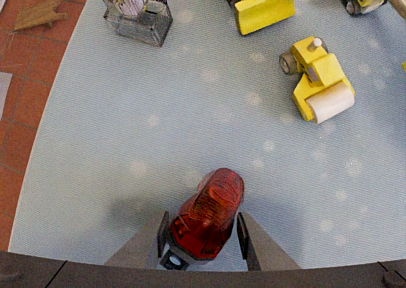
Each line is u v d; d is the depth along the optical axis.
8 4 1.261
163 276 0.068
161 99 0.235
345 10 0.234
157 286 0.064
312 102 0.208
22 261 0.068
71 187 0.231
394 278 0.060
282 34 0.235
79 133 0.236
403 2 0.174
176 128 0.231
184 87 0.235
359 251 0.210
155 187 0.227
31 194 0.233
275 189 0.220
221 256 0.217
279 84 0.230
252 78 0.232
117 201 0.227
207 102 0.232
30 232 0.229
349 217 0.214
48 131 0.238
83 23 0.249
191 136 0.230
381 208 0.212
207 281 0.067
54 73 1.189
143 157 0.230
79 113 0.238
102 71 0.241
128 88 0.238
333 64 0.191
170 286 0.064
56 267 0.068
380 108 0.222
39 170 0.235
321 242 0.213
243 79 0.232
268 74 0.232
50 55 1.202
